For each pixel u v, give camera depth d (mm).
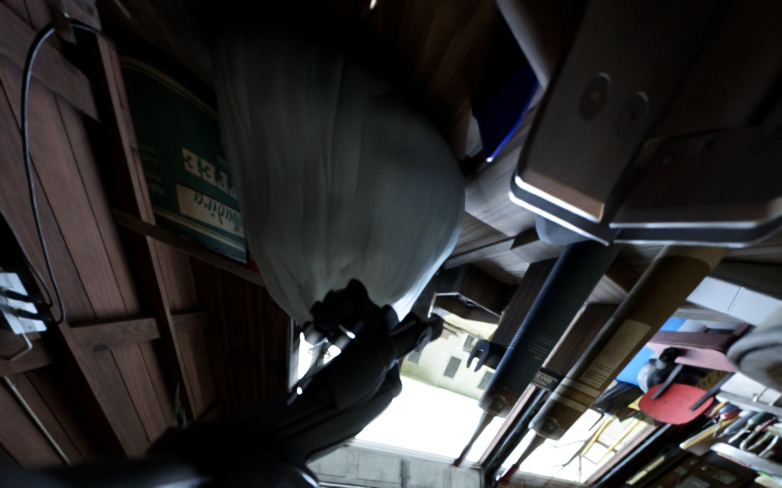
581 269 204
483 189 252
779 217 74
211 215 330
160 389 1232
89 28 371
